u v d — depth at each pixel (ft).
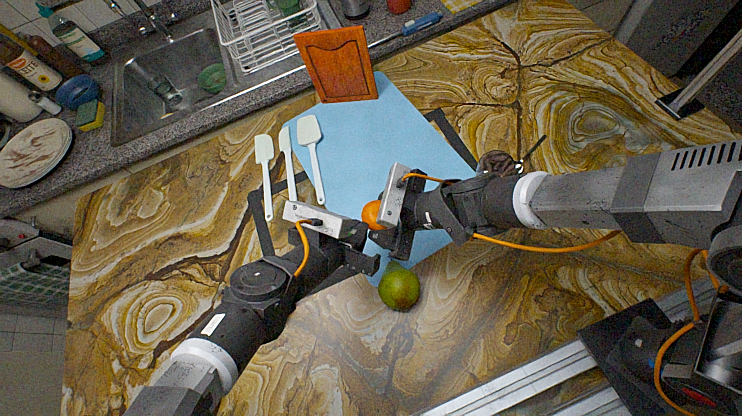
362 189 2.360
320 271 1.305
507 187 1.062
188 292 2.256
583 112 2.320
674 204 0.632
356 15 3.248
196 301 2.215
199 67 4.069
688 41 4.795
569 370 1.563
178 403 0.734
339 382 1.838
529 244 1.984
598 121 2.267
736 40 1.743
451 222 1.346
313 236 1.335
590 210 0.812
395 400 1.751
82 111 3.301
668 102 2.192
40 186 3.074
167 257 2.413
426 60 2.826
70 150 3.227
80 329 2.280
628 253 1.862
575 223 0.896
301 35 2.209
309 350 1.943
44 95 3.741
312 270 1.268
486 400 1.588
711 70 1.919
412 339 1.868
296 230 1.575
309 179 2.493
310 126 2.657
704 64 5.444
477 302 1.892
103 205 2.759
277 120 2.831
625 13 4.087
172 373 0.817
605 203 0.775
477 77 2.638
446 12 3.123
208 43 3.884
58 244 3.610
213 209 2.532
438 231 2.116
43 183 3.085
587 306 1.783
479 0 3.107
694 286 1.622
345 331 1.954
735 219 0.580
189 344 0.848
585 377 1.646
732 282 0.606
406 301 1.783
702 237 0.640
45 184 3.074
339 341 1.935
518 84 2.533
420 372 1.787
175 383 0.788
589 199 0.814
